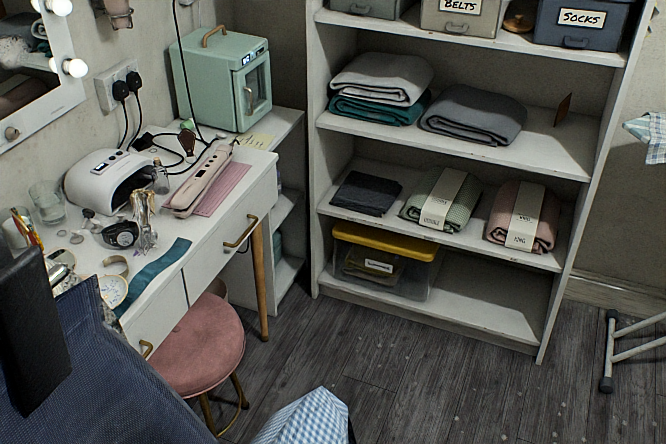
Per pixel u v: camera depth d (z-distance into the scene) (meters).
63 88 1.525
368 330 2.267
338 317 2.317
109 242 1.448
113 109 1.780
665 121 1.714
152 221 1.545
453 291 2.297
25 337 0.202
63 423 0.241
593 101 1.952
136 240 1.487
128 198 1.610
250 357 2.169
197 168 1.727
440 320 2.251
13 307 0.192
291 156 2.212
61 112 1.537
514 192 2.073
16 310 0.194
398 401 2.027
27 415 0.221
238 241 1.611
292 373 2.115
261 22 2.243
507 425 1.958
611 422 1.967
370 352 2.187
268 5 2.194
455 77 2.081
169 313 1.439
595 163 1.705
